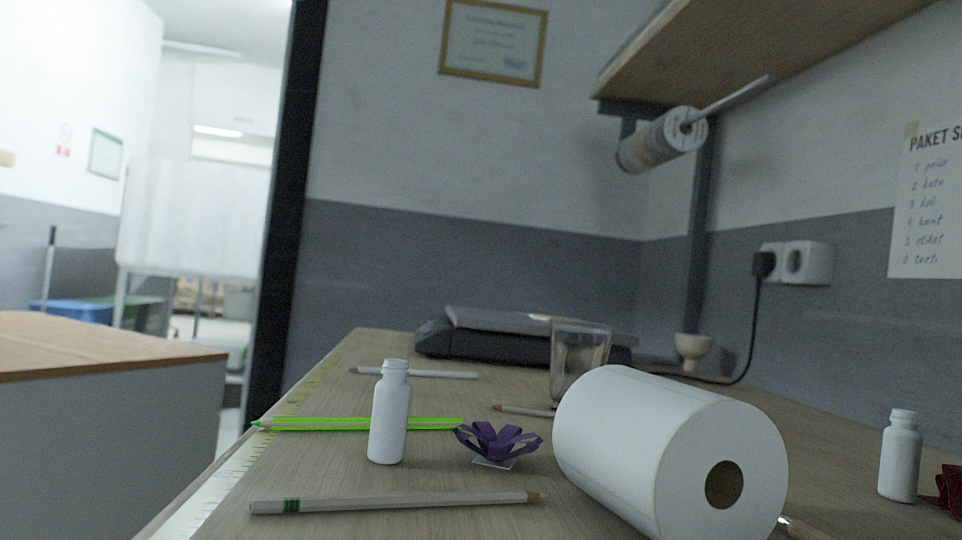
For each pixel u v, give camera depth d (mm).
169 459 1358
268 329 1647
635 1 1769
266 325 1646
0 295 3571
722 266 1291
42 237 3896
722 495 323
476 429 477
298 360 1669
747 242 1205
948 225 753
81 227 4324
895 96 866
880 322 843
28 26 3537
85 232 4383
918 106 823
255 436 442
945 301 745
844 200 943
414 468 413
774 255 1028
